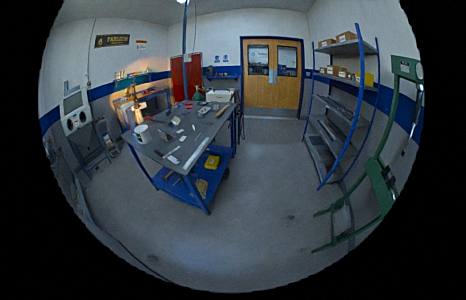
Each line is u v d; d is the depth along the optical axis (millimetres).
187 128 898
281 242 270
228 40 2740
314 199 677
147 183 950
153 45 2629
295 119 2810
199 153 617
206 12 2547
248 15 2427
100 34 808
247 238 419
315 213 455
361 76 444
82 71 576
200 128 905
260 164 1502
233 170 1424
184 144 691
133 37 1851
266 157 1635
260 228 529
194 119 1066
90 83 850
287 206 735
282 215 633
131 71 2052
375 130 359
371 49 314
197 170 1186
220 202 910
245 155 1727
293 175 1177
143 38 2194
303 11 1953
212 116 1133
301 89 2652
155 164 1357
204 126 939
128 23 1516
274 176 1239
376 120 370
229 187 1134
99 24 640
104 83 1281
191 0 1693
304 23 2098
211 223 616
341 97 1177
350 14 496
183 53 1532
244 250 258
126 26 1495
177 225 496
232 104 1472
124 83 1879
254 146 1940
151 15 1880
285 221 540
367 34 344
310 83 2491
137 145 591
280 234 385
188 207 784
